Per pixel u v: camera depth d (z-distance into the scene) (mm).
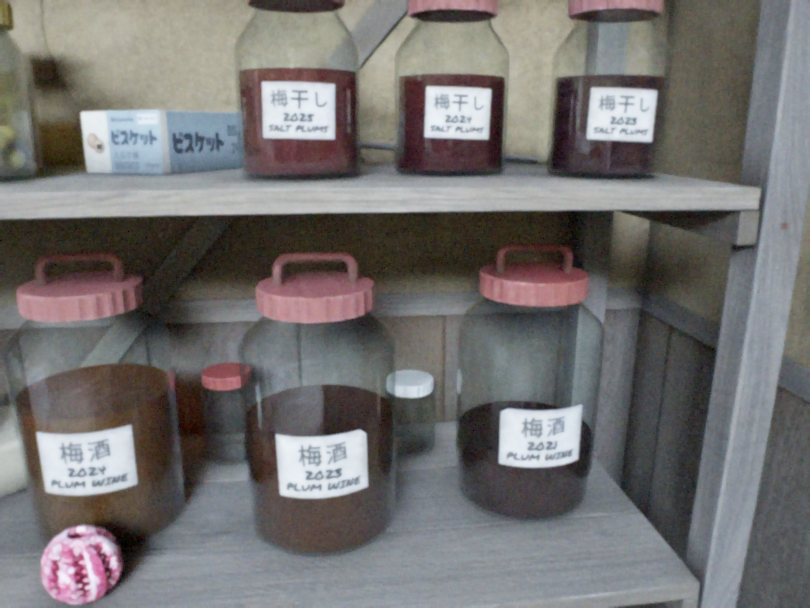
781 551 678
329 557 656
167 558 651
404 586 615
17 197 442
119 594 597
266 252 875
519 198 491
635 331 983
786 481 669
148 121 599
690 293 839
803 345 639
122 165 623
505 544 678
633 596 610
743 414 567
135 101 802
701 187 510
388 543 680
